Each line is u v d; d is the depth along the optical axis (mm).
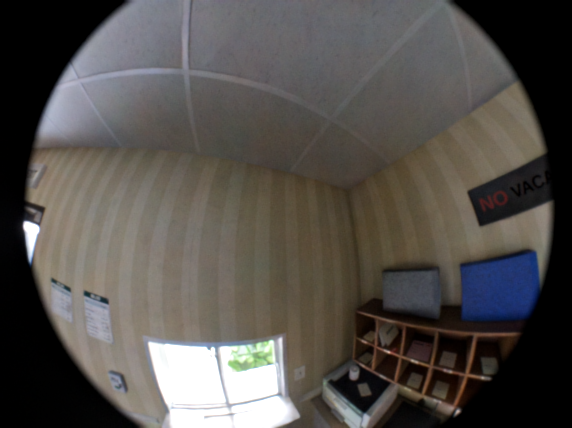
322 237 766
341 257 781
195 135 459
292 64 246
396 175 647
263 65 244
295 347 444
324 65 243
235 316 413
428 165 448
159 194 429
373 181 819
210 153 596
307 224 749
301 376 364
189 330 299
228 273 476
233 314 413
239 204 609
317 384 358
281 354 405
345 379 337
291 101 376
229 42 158
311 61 234
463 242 260
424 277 334
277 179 767
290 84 312
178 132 417
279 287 549
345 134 518
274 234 638
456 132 267
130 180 356
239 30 131
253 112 411
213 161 616
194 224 478
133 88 149
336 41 166
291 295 557
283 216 697
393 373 212
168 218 425
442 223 373
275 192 728
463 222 273
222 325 372
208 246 478
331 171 818
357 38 144
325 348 493
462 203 282
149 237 356
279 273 575
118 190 309
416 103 278
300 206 773
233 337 366
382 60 182
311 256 686
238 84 293
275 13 100
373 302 585
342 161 714
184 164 531
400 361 212
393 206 660
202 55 170
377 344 357
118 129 245
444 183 369
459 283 229
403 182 601
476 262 160
